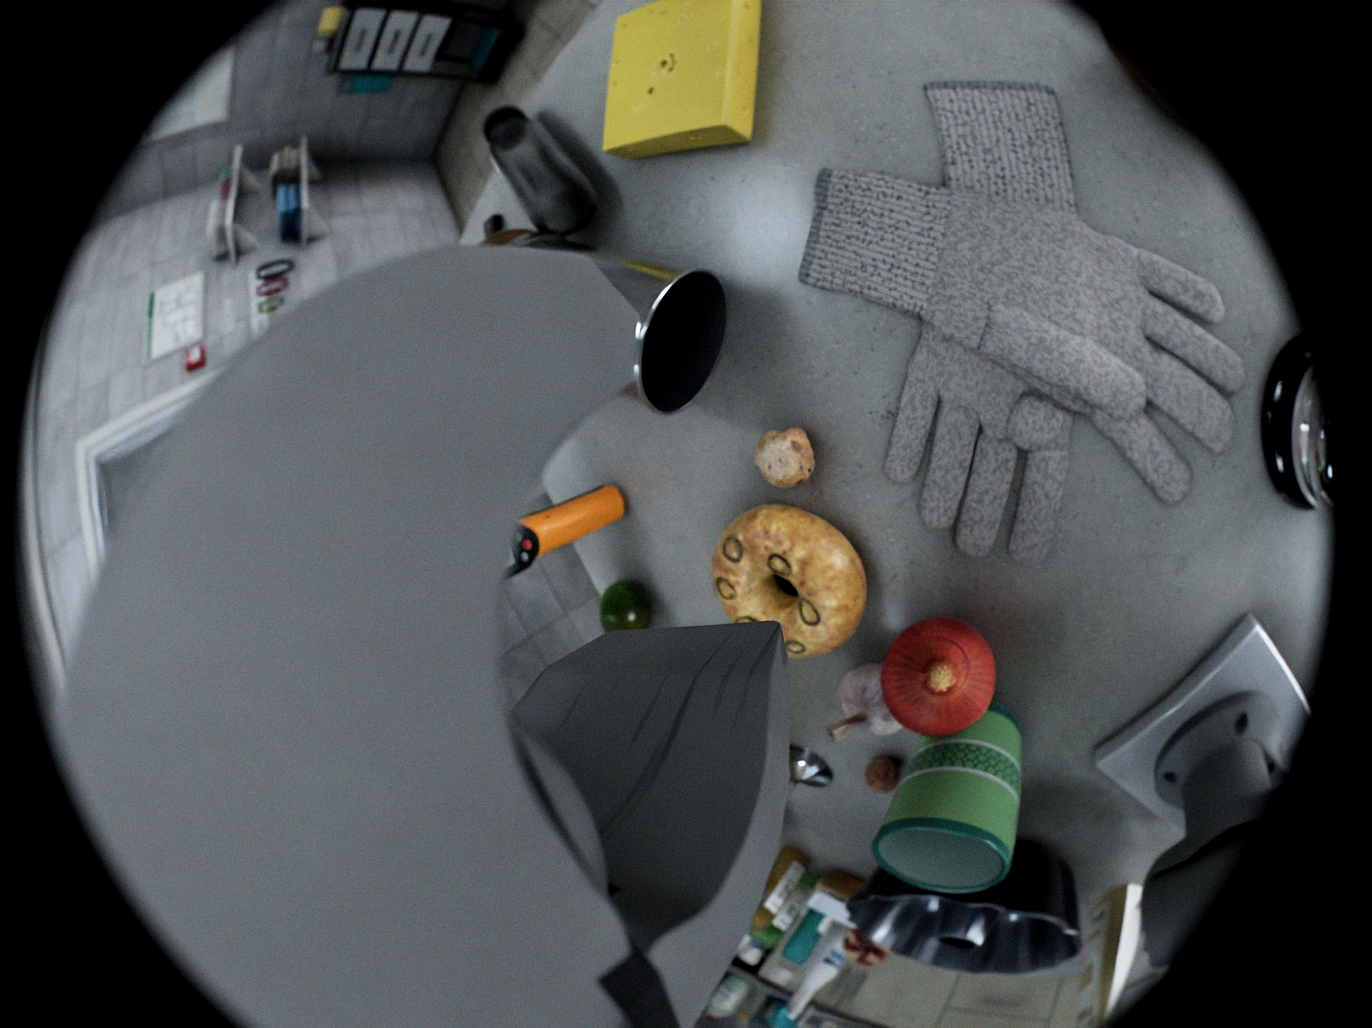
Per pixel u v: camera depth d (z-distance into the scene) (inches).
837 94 4.86
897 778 10.32
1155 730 4.33
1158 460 3.84
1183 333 2.66
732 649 3.58
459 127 53.05
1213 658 3.25
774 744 2.56
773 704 2.77
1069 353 4.22
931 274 5.57
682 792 2.37
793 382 8.89
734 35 4.36
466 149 54.72
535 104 9.13
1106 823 5.77
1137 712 5.08
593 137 8.73
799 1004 14.28
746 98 5.68
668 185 8.33
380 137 48.15
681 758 2.66
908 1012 25.48
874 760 11.69
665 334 10.37
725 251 8.40
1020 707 7.59
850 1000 32.08
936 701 6.38
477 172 55.67
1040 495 5.89
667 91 5.89
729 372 9.87
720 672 3.22
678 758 2.67
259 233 36.25
